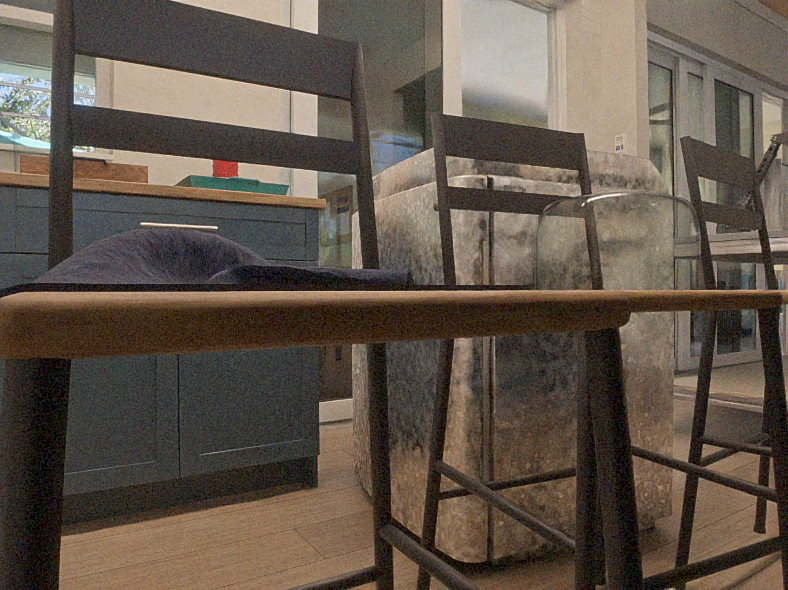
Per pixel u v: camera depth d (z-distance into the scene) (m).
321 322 0.274
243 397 1.650
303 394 1.745
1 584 0.209
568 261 1.299
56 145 0.538
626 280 1.373
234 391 1.635
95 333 0.224
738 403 2.106
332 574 1.230
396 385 1.429
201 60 0.634
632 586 0.386
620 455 0.389
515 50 5.706
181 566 1.260
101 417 1.446
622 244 1.367
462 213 1.207
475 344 1.202
